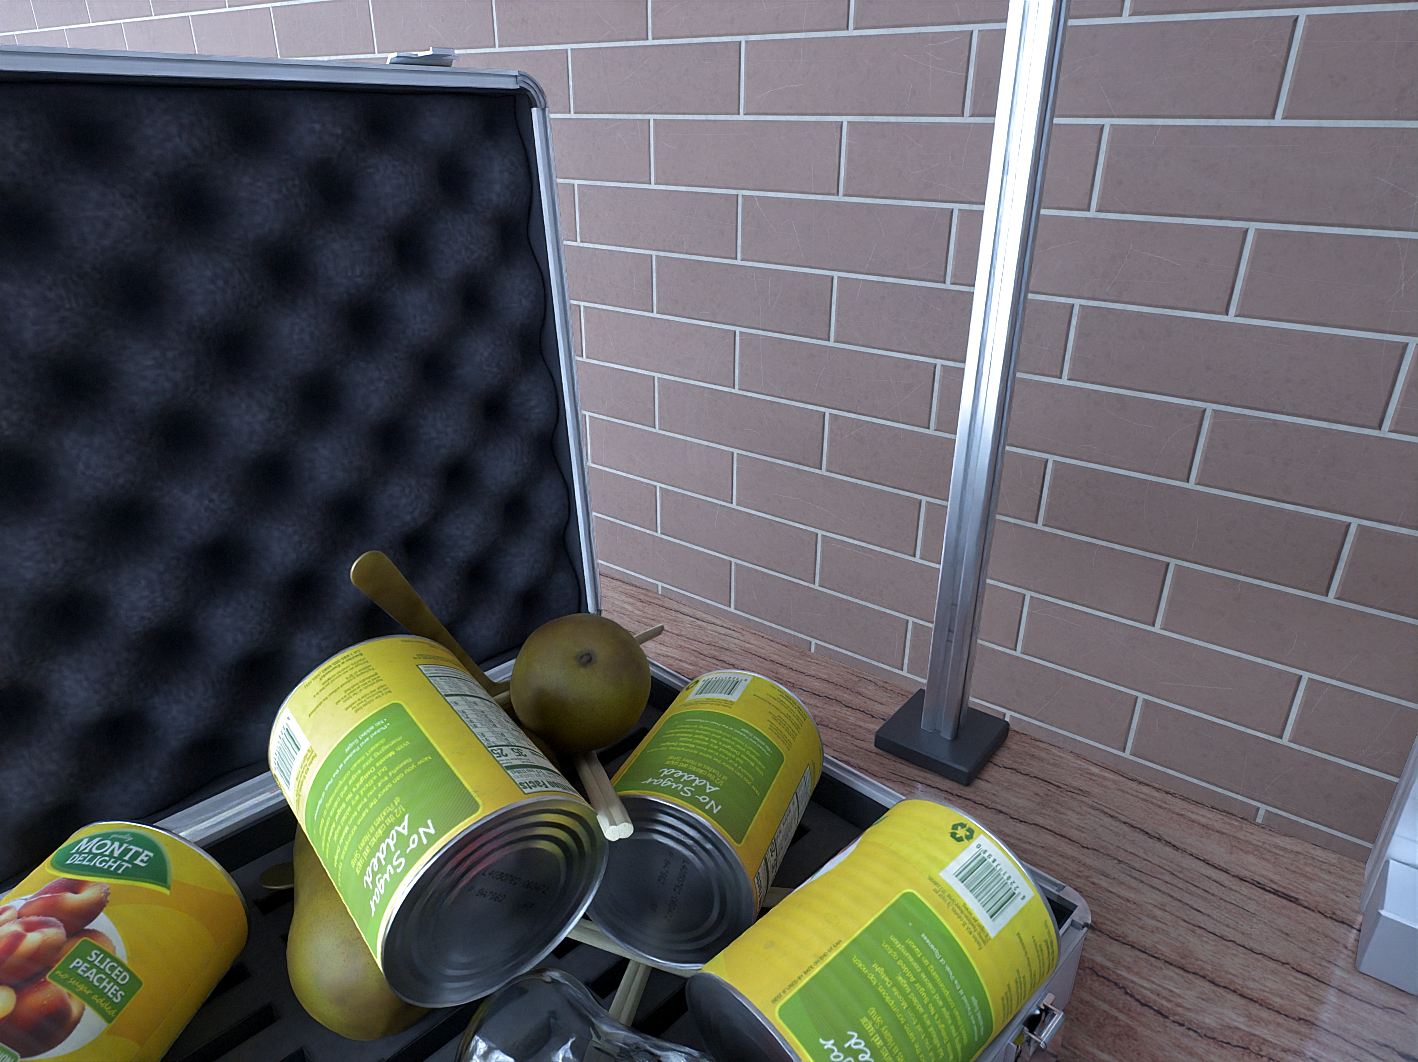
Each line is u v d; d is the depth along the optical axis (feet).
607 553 3.849
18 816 1.194
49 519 1.145
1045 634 2.764
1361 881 1.492
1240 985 1.310
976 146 2.426
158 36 4.633
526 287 1.561
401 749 0.939
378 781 0.918
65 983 0.917
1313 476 2.206
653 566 3.705
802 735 1.311
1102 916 1.421
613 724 1.297
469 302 1.555
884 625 3.111
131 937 0.984
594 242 3.335
